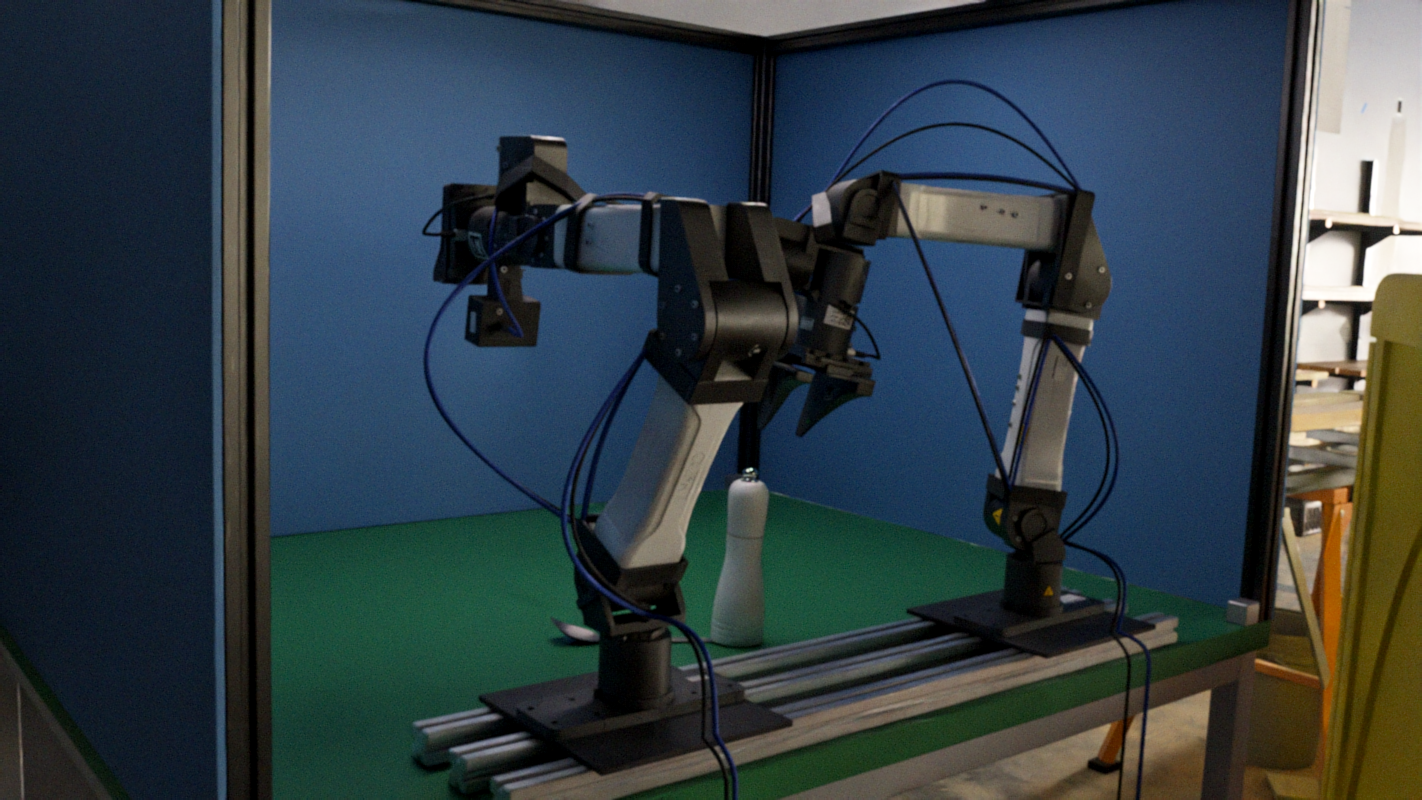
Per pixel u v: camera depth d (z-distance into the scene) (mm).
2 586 1387
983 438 1965
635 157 2172
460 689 1258
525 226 1165
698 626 1500
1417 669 2317
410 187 1931
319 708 1191
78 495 1075
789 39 2233
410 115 1918
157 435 877
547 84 2053
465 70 1964
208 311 777
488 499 2073
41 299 1160
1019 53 1880
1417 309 2332
